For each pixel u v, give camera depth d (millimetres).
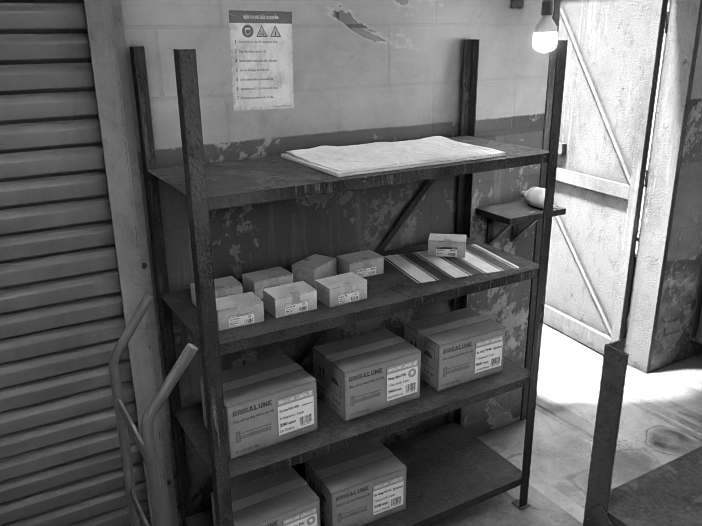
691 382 3629
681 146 3329
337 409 2264
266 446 2097
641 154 3465
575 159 3935
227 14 2057
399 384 2304
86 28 1824
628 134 3562
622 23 3492
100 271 2027
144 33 1954
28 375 1999
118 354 1734
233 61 2105
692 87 3253
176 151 2094
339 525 2353
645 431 3195
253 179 1890
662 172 3425
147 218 2106
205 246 1719
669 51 3280
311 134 2309
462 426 3097
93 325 2067
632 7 3421
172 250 2175
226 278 2126
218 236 2241
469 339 2416
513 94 2707
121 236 1996
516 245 2950
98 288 2032
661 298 3606
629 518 1041
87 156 1913
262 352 2451
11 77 1766
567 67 3885
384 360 2249
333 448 2124
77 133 1884
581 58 3754
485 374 2507
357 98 2360
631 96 3509
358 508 2373
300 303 2009
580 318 4093
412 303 2123
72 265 1975
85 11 1787
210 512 2480
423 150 2225
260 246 2329
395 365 2273
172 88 2036
